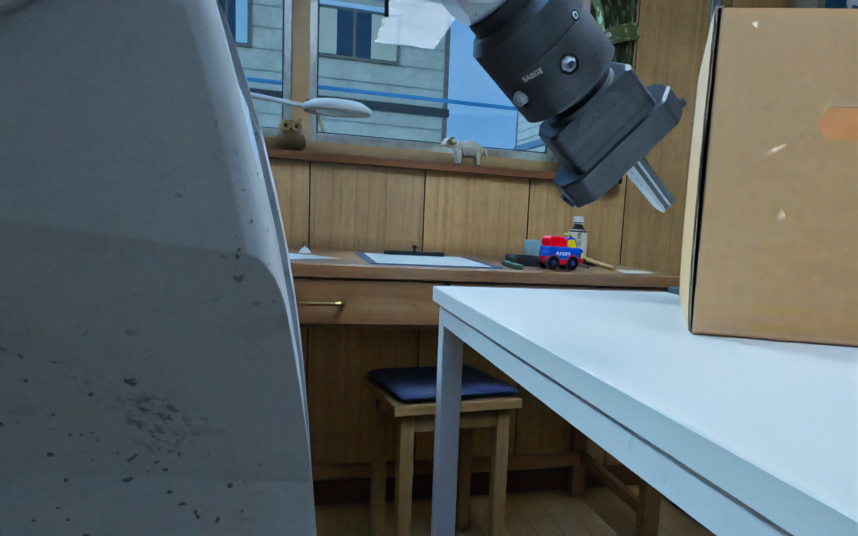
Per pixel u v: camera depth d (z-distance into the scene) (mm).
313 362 2039
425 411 1610
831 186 716
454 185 2086
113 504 162
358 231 2022
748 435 389
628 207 2267
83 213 129
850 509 291
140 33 128
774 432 398
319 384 2054
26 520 157
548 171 2140
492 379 1778
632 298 1115
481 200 2118
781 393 499
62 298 135
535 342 655
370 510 1890
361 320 1488
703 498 404
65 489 158
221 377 153
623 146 568
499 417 1718
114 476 161
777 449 367
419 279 1504
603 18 2040
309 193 1969
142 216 132
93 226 130
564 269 1705
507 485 2271
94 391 148
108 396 149
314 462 2084
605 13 2075
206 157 134
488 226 2136
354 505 2109
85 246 131
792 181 721
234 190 136
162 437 158
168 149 132
